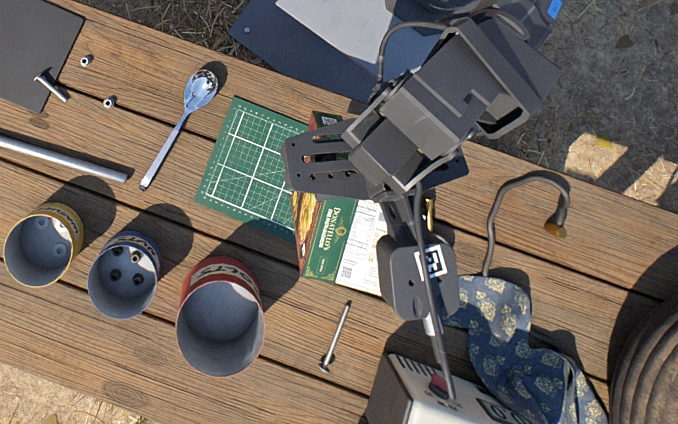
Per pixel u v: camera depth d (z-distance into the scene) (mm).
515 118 320
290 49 1626
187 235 743
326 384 718
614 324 732
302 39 1631
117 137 761
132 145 760
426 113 288
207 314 724
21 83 767
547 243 747
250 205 747
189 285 685
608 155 1603
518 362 720
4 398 1489
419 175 316
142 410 711
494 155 764
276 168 754
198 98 768
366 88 1612
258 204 747
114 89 771
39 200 748
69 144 759
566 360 693
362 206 713
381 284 335
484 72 309
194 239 743
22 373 1499
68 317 726
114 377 716
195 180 754
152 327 726
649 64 1644
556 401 688
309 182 377
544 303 735
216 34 1643
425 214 742
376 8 877
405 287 317
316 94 773
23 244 735
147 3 1654
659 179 1594
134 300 716
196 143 761
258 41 1629
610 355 727
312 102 772
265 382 717
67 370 717
